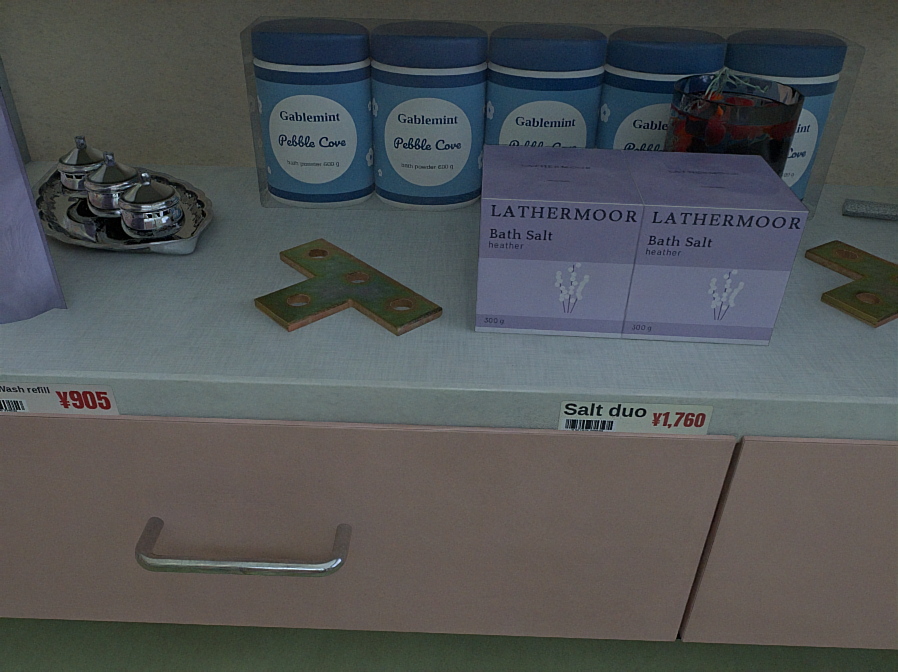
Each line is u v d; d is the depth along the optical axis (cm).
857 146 67.6
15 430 43.5
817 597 49.8
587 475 44.3
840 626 51.3
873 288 51.6
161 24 63.5
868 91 65.0
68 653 58.5
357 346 45.4
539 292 45.2
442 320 48.1
